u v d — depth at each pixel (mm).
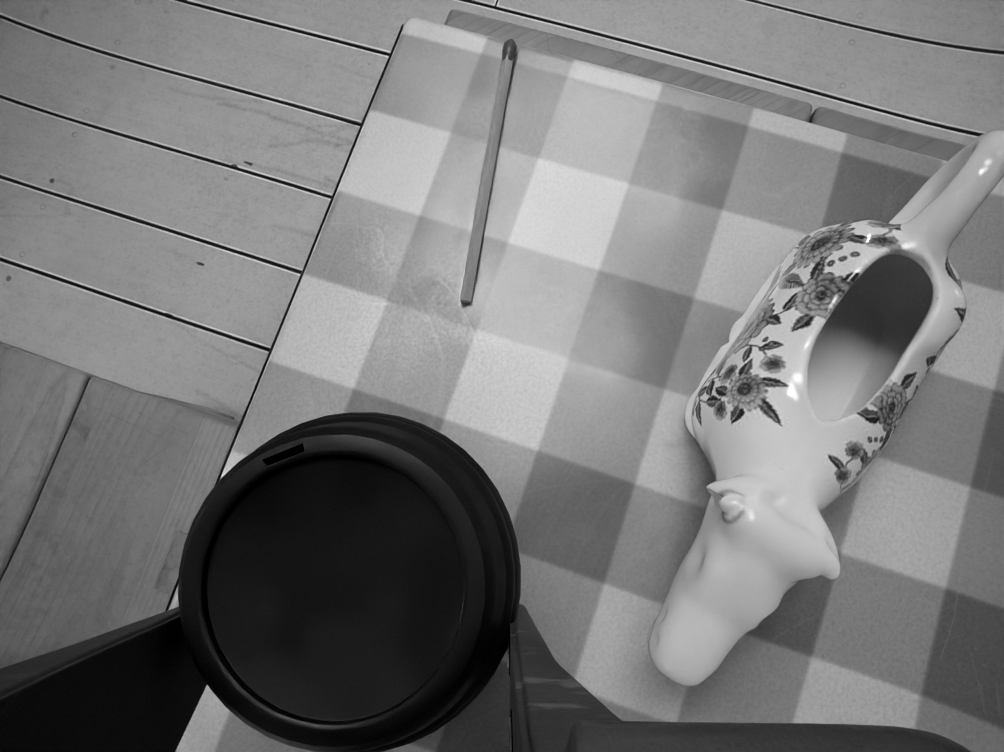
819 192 233
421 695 112
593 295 232
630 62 286
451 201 241
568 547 218
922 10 1044
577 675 212
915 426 218
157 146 1093
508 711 211
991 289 223
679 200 236
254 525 119
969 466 214
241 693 114
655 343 228
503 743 210
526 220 238
